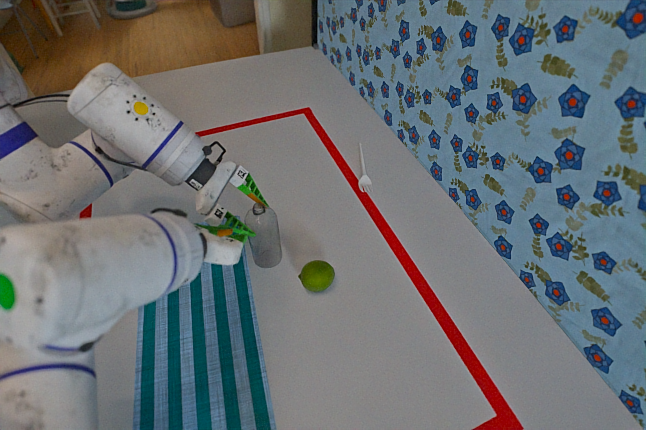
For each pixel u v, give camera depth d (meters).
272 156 0.968
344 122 1.079
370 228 0.804
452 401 0.564
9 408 0.264
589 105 0.487
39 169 0.487
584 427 0.534
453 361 0.607
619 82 0.440
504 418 0.546
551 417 0.545
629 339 0.521
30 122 1.077
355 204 0.852
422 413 0.552
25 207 0.476
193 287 0.697
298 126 1.063
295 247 0.766
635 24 0.402
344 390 0.575
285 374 0.591
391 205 0.851
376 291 0.697
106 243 0.292
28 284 0.238
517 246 0.701
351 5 1.064
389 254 0.757
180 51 3.146
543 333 0.640
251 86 1.219
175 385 0.574
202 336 0.631
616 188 0.483
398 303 0.680
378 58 1.007
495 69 0.629
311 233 0.792
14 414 0.261
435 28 0.746
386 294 0.693
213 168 0.583
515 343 0.628
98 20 3.691
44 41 3.347
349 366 0.601
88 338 0.320
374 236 0.788
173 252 0.361
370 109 1.129
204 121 1.077
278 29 2.069
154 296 0.353
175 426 0.534
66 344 0.309
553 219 0.601
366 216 0.827
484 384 0.581
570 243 0.581
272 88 1.211
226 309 0.667
